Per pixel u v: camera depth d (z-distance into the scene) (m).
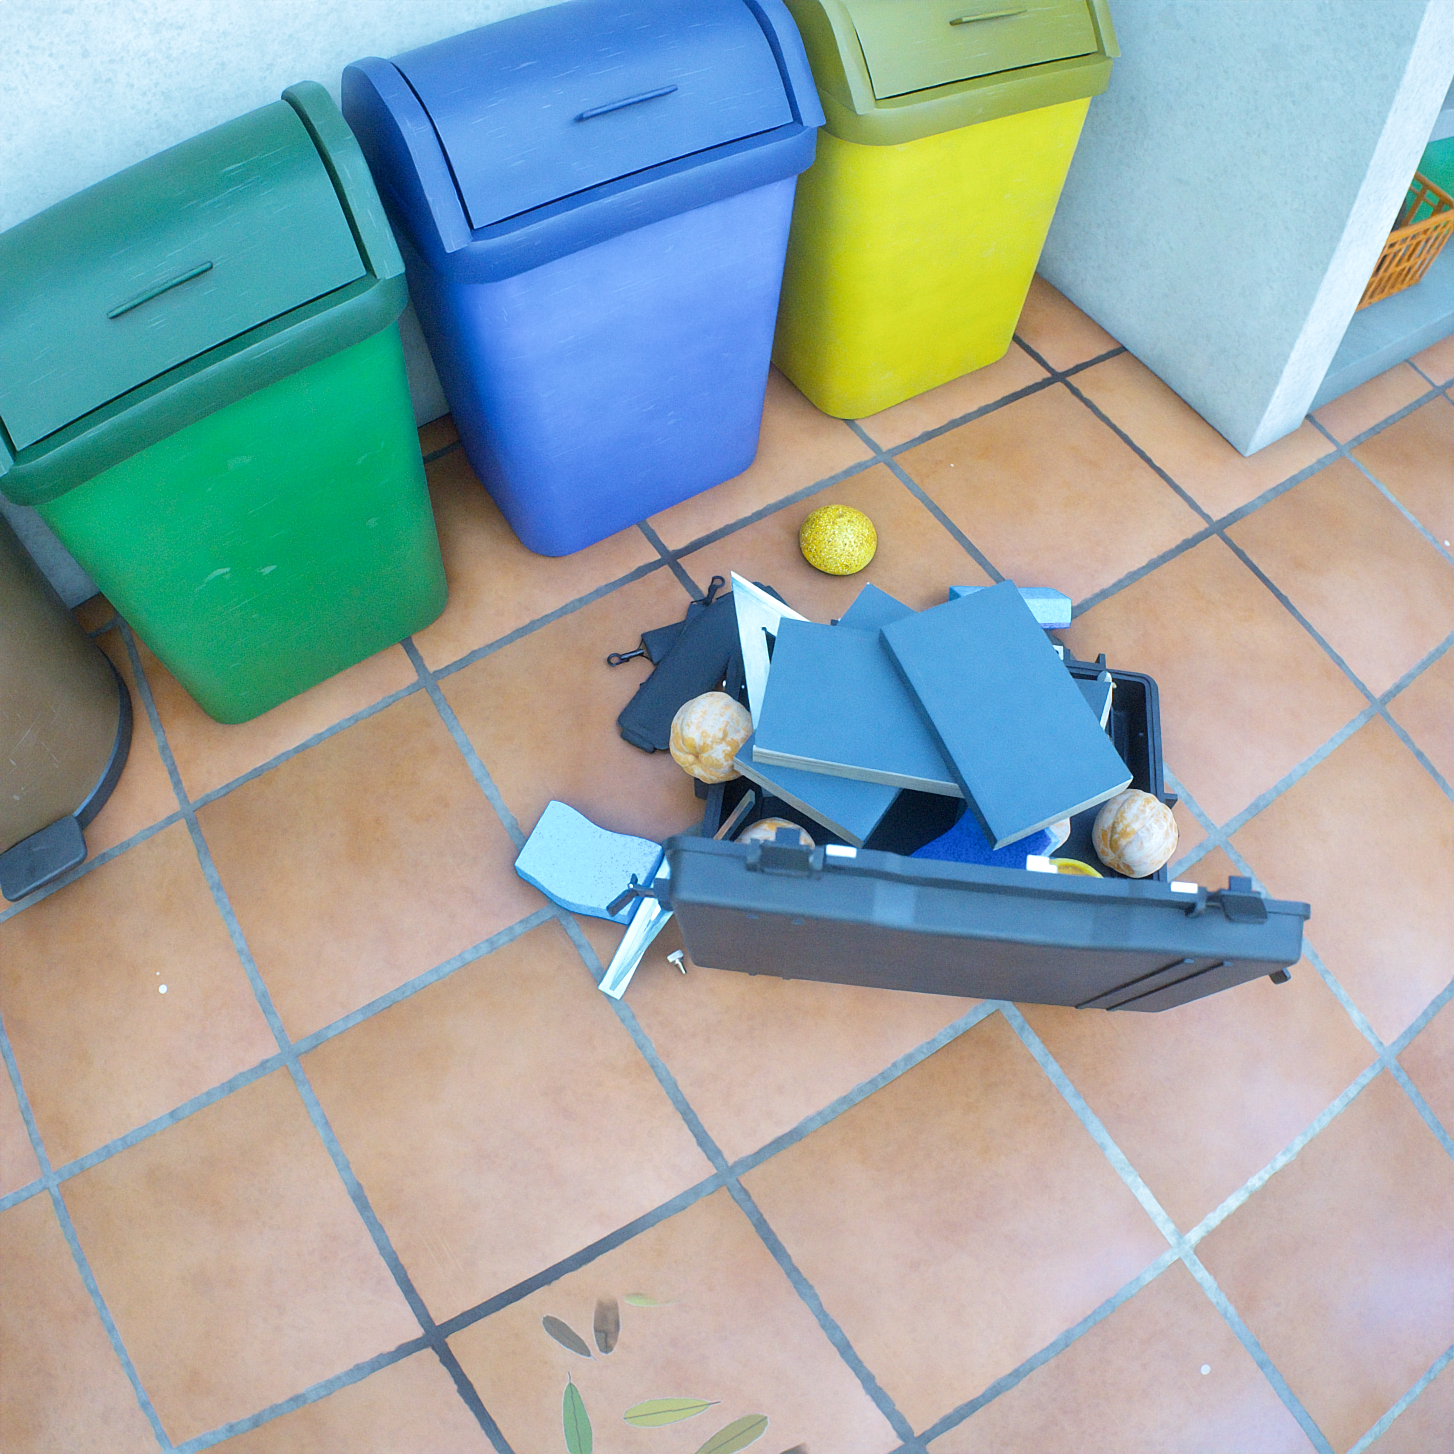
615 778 0.960
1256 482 1.126
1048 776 0.763
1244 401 1.099
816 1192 0.789
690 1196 0.790
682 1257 0.766
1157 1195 0.775
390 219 0.843
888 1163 0.798
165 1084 0.824
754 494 1.111
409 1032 0.851
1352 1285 0.724
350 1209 0.780
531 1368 0.723
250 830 0.937
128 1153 0.793
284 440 0.755
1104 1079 0.824
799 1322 0.740
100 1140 0.797
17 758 0.824
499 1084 0.832
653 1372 0.723
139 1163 0.789
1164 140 0.995
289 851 0.927
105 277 0.617
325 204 0.663
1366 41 0.718
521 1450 0.691
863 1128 0.812
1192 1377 0.701
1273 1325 0.715
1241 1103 0.807
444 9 0.798
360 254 0.705
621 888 0.882
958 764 0.770
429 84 0.678
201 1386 0.702
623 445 0.983
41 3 0.594
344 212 0.688
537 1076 0.835
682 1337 0.736
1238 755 0.962
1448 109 0.806
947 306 1.070
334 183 0.673
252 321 0.672
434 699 1.002
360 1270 0.756
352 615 0.958
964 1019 0.854
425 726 0.986
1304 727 0.976
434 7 0.792
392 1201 0.784
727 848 0.588
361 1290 0.749
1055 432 1.156
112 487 0.690
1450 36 0.688
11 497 0.647
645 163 0.747
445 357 0.938
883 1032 0.849
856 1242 0.769
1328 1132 0.790
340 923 0.896
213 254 0.642
